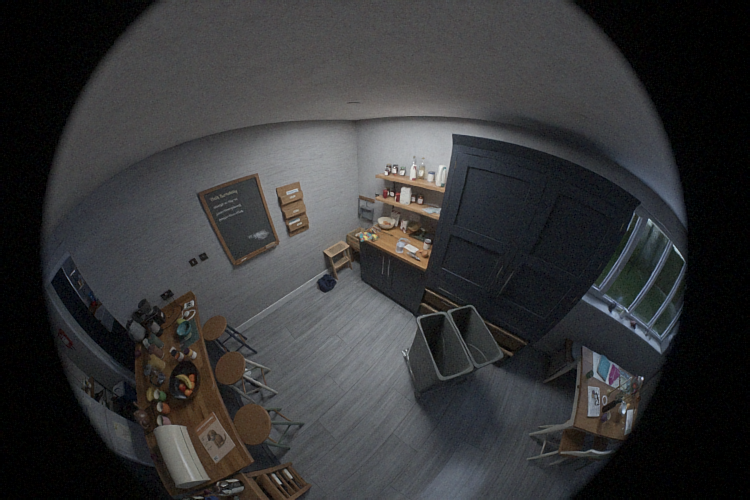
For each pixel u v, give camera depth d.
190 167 1.033
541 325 1.016
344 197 2.539
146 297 0.976
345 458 0.969
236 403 1.183
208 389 0.736
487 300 1.338
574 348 1.048
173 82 0.162
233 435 0.550
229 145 1.209
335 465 0.909
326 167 2.095
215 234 1.420
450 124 1.383
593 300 0.963
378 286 2.516
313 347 1.903
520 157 0.759
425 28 0.172
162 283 1.103
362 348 1.897
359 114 1.517
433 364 0.981
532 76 0.216
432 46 0.235
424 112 1.268
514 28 0.090
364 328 2.113
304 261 2.447
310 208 2.175
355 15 0.146
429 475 0.777
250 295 1.962
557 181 0.654
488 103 0.619
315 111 1.141
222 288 1.647
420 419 1.238
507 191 0.912
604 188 0.430
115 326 1.062
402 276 2.053
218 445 0.465
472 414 1.183
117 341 0.965
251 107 0.654
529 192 0.807
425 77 0.444
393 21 0.162
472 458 0.820
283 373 1.624
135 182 0.691
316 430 1.174
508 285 1.146
